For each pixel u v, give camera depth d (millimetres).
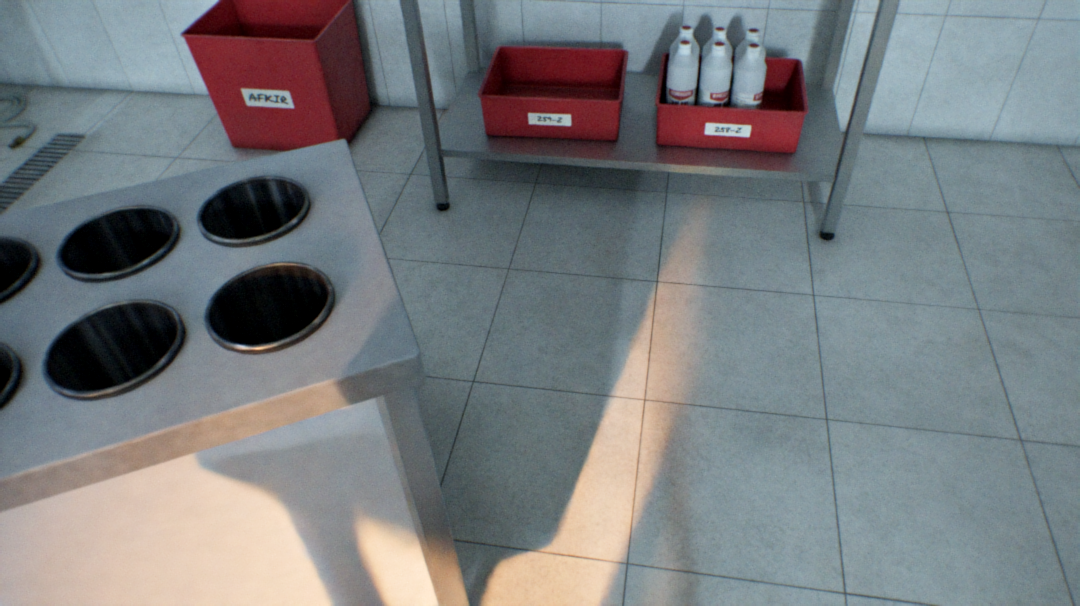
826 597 1415
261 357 699
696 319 1937
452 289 2044
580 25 2430
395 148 2545
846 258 2086
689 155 2109
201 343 714
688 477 1607
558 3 2393
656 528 1525
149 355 796
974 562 1455
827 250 2112
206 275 783
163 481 707
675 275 2058
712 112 2047
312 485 787
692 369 1819
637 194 2323
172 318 747
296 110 2422
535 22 2447
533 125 2163
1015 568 1444
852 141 1927
